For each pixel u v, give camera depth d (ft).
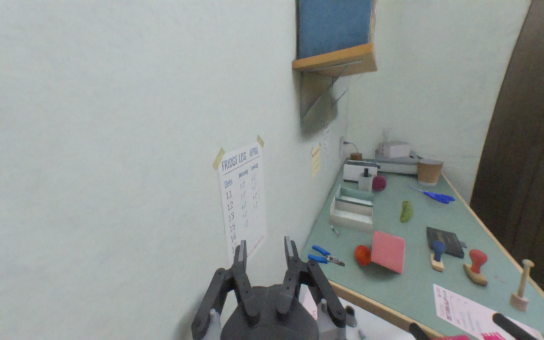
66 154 0.550
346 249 2.425
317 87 2.652
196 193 0.934
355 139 5.603
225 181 1.108
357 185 4.009
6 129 0.480
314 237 2.667
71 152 0.557
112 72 0.621
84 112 0.573
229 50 1.068
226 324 0.526
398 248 1.877
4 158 0.480
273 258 1.782
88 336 0.630
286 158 1.885
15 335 0.523
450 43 4.302
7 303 0.507
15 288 0.511
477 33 4.125
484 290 1.936
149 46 0.707
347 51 1.558
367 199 3.415
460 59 4.282
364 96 5.254
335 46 1.681
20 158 0.495
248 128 1.280
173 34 0.782
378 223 2.844
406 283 1.984
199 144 0.929
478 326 1.676
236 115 1.160
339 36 1.650
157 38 0.730
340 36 1.647
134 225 0.703
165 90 0.766
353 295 1.907
